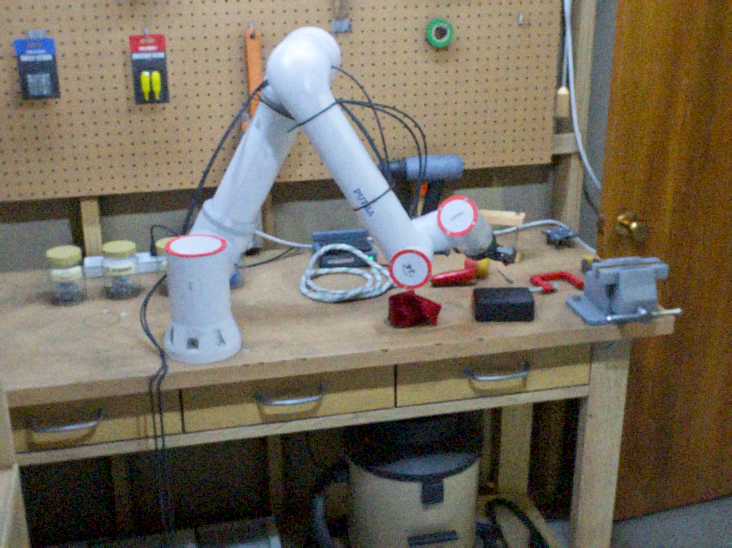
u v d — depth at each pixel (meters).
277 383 1.988
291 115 1.869
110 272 2.144
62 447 1.940
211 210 1.962
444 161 2.353
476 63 2.370
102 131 2.229
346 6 2.232
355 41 2.285
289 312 2.108
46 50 2.081
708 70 2.422
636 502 2.862
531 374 2.119
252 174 1.919
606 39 2.574
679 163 2.491
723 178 2.553
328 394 2.024
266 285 2.245
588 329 2.038
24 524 1.847
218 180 2.331
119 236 2.471
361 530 2.399
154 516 2.785
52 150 2.220
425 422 2.297
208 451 2.749
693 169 2.512
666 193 2.511
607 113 2.651
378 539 2.367
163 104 2.238
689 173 2.512
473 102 2.404
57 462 2.657
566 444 3.020
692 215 2.563
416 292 2.204
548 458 2.895
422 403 2.084
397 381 2.050
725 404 2.840
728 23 2.394
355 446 2.345
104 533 2.768
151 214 2.469
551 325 2.042
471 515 2.410
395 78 2.338
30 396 1.815
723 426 2.869
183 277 1.845
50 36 2.132
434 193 2.383
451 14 2.313
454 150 2.438
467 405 2.110
